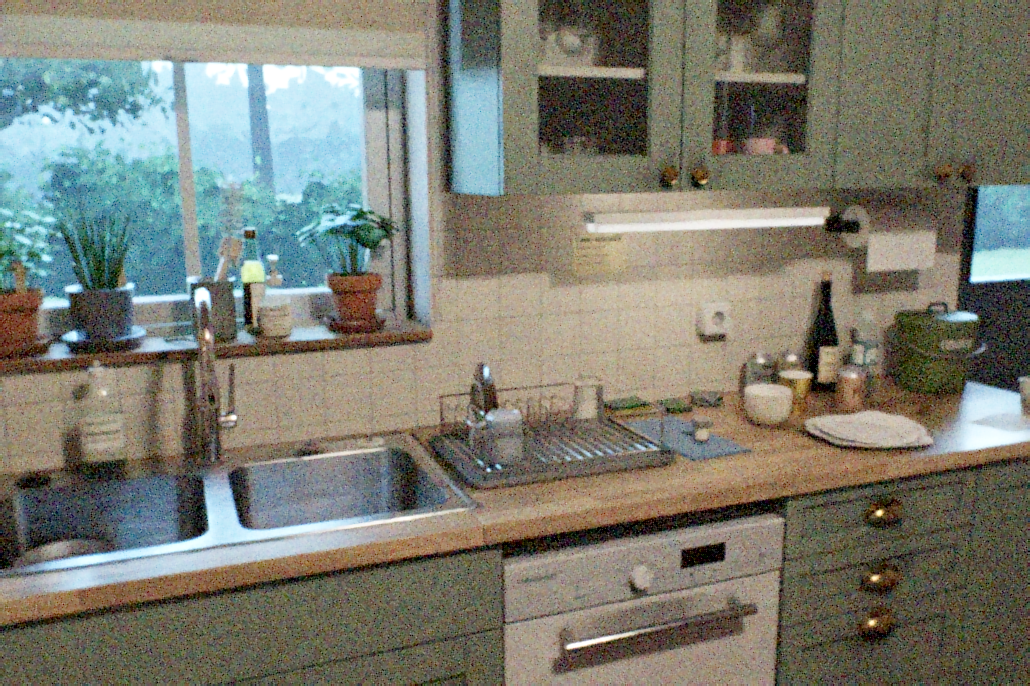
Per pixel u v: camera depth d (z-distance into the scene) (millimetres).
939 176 2094
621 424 2013
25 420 1806
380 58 1905
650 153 1815
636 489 1686
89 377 1834
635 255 2238
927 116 2060
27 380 1794
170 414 1904
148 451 1901
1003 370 2910
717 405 2273
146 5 1737
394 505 1954
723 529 1738
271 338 1970
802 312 2454
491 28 1702
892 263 2366
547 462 1754
